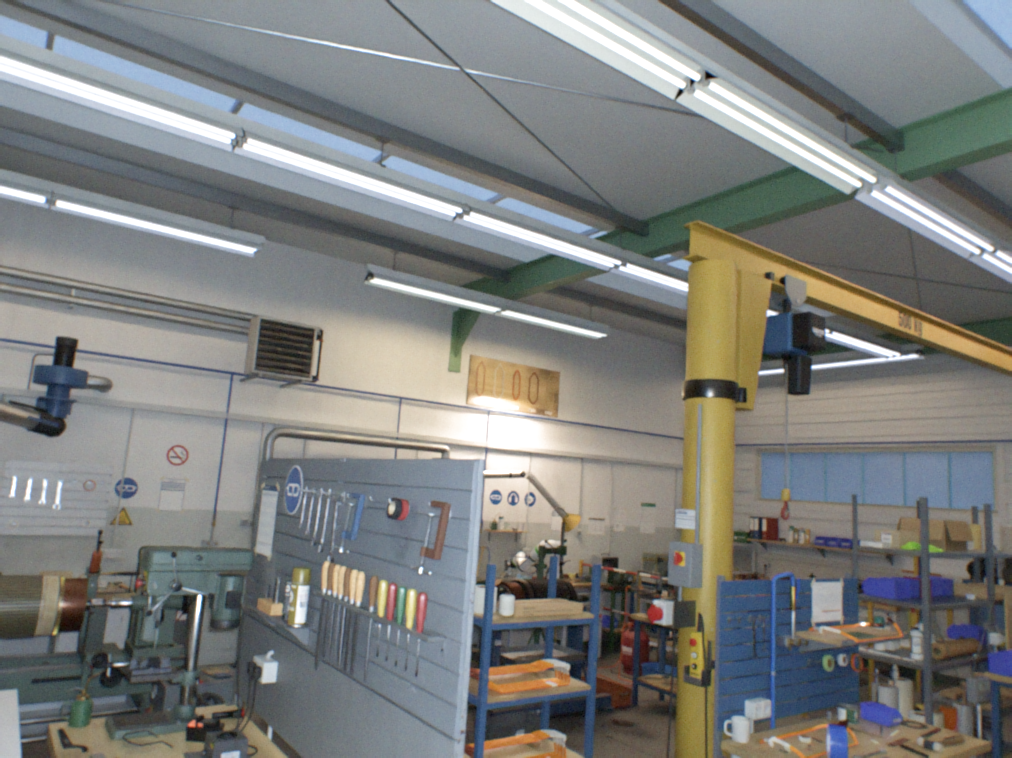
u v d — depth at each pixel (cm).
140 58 417.4
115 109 387.8
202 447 670.9
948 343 574.2
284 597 265.3
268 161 435.9
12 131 517.5
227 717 294.4
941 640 562.4
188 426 665.4
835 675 390.1
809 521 997.1
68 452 608.1
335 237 702.3
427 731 185.7
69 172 588.4
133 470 635.6
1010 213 530.5
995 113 399.6
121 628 566.6
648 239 608.4
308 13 366.9
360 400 768.0
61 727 273.0
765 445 1062.8
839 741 302.6
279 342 658.6
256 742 271.2
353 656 218.2
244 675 307.2
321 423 734.2
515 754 368.4
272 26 379.5
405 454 793.7
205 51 406.1
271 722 274.3
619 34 294.7
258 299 713.8
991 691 488.9
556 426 923.6
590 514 944.2
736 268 399.1
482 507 839.5
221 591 295.6
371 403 775.2
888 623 823.0
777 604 365.7
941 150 420.7
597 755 521.6
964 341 592.0
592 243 568.7
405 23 369.6
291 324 669.3
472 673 358.2
